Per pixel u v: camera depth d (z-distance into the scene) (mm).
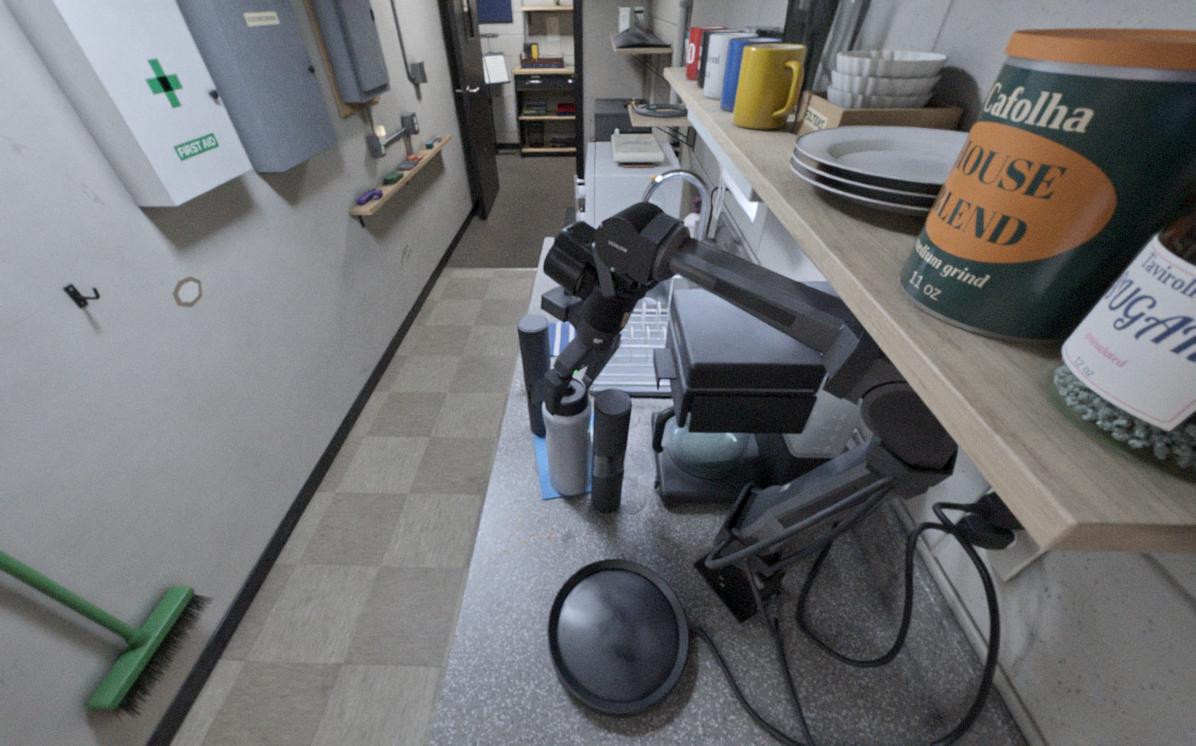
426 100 2994
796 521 474
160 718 1196
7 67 875
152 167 1061
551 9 5020
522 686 541
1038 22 423
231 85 1345
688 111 896
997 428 200
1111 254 212
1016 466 187
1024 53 205
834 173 402
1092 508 169
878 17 667
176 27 1115
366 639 1411
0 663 872
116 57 978
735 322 608
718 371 542
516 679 547
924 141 461
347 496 1818
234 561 1436
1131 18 349
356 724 1245
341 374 2028
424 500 1799
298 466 1741
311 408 1817
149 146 1051
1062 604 397
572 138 5798
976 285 245
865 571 644
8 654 884
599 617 585
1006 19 457
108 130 1011
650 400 921
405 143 2676
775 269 1045
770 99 612
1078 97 191
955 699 491
